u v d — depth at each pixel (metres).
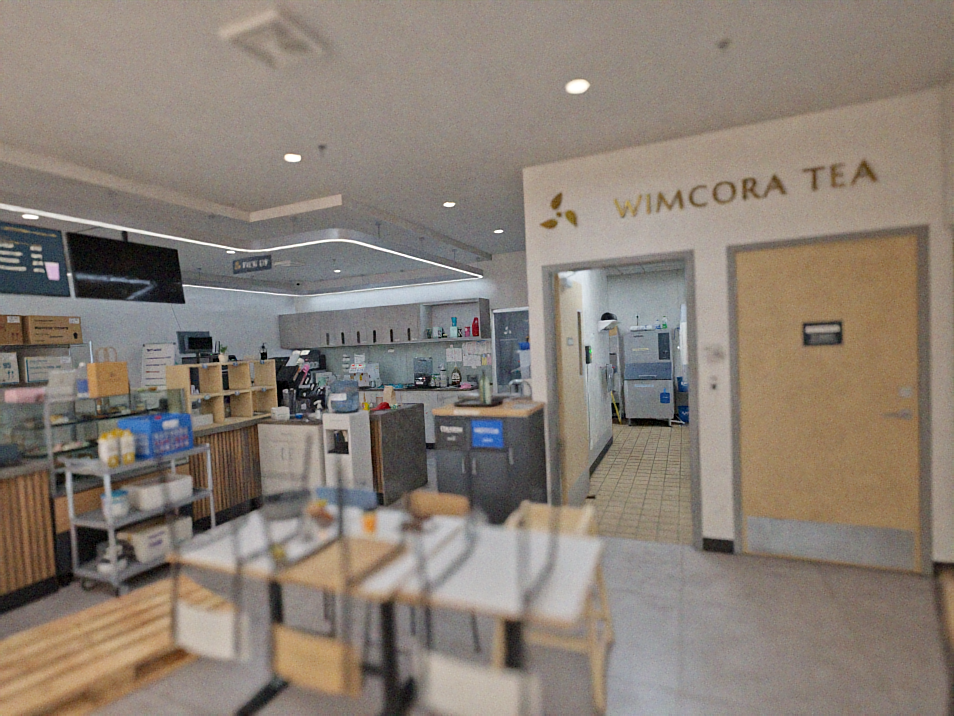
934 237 2.936
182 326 7.257
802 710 2.016
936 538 3.010
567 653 2.452
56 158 3.289
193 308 7.428
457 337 7.659
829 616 2.658
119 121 2.818
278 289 8.544
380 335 8.122
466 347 7.974
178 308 7.207
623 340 9.220
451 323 8.050
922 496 3.017
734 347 3.377
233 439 4.709
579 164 3.733
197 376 7.070
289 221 4.828
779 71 2.613
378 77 2.486
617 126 3.204
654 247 3.556
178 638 1.996
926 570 3.030
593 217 3.714
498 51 2.312
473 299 7.427
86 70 2.307
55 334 5.413
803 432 3.251
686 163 3.443
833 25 2.234
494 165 3.809
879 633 2.492
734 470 3.419
